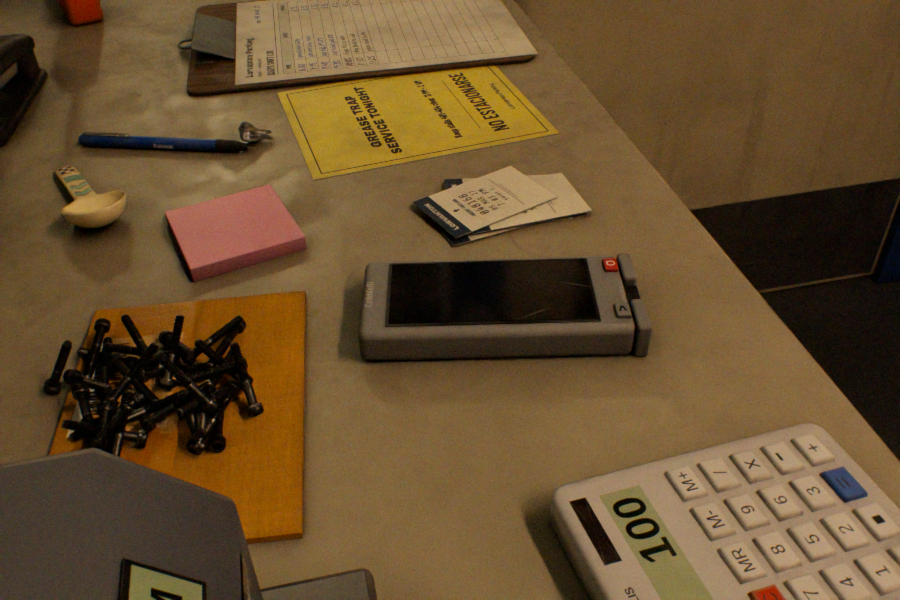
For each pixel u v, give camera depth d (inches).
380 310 18.58
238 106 28.70
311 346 19.02
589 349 18.25
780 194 68.76
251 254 21.32
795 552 13.80
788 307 74.44
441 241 22.09
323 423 17.17
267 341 18.95
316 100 28.82
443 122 27.28
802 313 73.75
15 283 21.21
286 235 21.82
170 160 25.91
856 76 63.23
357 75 29.98
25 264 21.84
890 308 73.92
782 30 59.48
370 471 16.16
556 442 16.59
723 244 70.74
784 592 13.21
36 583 7.71
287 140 26.69
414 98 28.72
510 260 19.83
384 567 14.51
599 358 18.43
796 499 14.67
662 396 17.48
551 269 19.49
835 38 60.81
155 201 24.07
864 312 73.61
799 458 15.42
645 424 16.89
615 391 17.63
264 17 34.73
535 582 14.20
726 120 63.16
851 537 13.94
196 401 16.63
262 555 14.77
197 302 20.13
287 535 14.93
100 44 33.41
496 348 18.21
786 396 17.37
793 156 66.63
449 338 18.04
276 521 15.13
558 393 17.64
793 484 14.84
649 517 14.28
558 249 21.65
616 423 16.93
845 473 15.03
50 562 7.88
